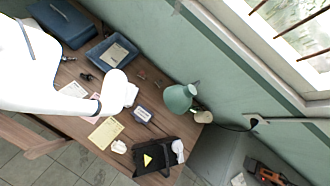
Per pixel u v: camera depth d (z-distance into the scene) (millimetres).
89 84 585
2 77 172
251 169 590
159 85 682
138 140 589
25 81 188
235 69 409
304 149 523
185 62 544
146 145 506
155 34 516
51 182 982
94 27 606
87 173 1069
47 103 209
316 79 344
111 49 655
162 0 370
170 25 428
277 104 419
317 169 583
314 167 584
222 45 368
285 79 361
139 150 482
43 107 207
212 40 375
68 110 241
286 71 341
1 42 174
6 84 173
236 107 581
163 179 579
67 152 1063
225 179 555
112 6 542
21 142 380
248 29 316
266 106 458
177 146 518
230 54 375
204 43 401
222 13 323
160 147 510
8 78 175
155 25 473
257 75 377
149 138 608
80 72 586
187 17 364
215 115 798
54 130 575
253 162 604
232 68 413
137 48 715
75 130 519
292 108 395
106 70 625
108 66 633
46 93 212
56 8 517
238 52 354
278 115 457
